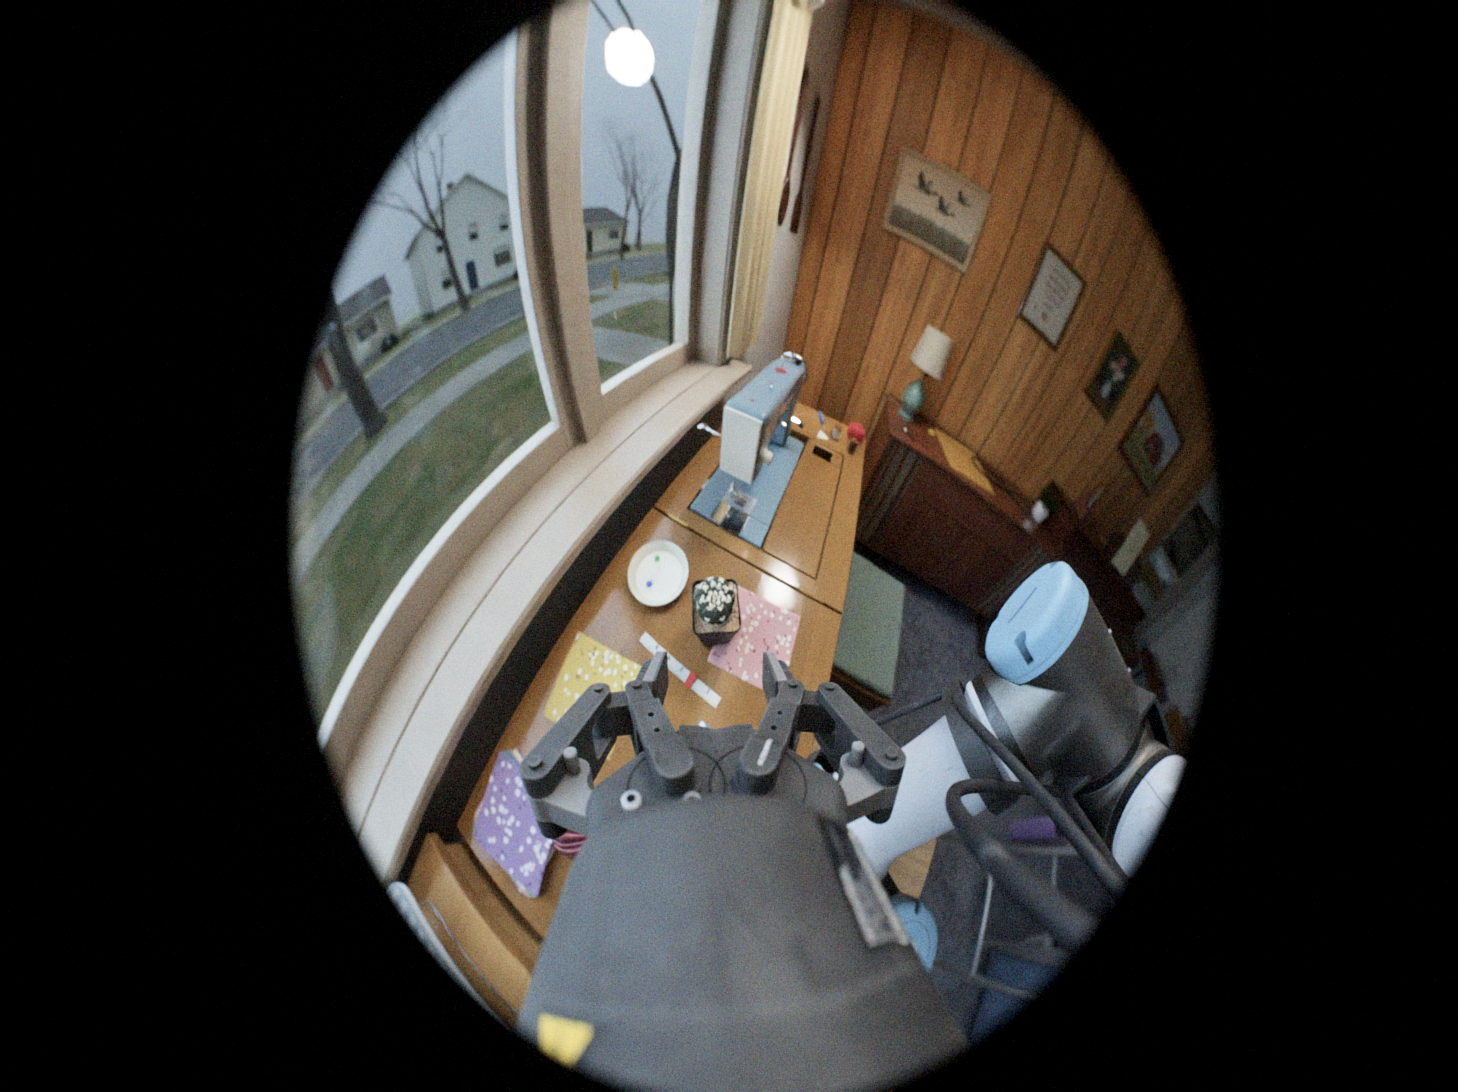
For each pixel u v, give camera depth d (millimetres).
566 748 63
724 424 433
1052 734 66
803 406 888
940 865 642
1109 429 611
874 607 815
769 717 90
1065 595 75
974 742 97
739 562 489
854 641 738
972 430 1146
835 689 116
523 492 371
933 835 101
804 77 329
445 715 161
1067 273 445
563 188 192
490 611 255
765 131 340
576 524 366
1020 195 404
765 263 672
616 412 549
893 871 241
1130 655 563
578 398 411
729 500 571
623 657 354
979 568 1125
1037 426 909
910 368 1151
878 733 83
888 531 1292
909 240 792
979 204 537
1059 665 71
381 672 120
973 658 1281
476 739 252
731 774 69
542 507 369
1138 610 598
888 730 1019
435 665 184
